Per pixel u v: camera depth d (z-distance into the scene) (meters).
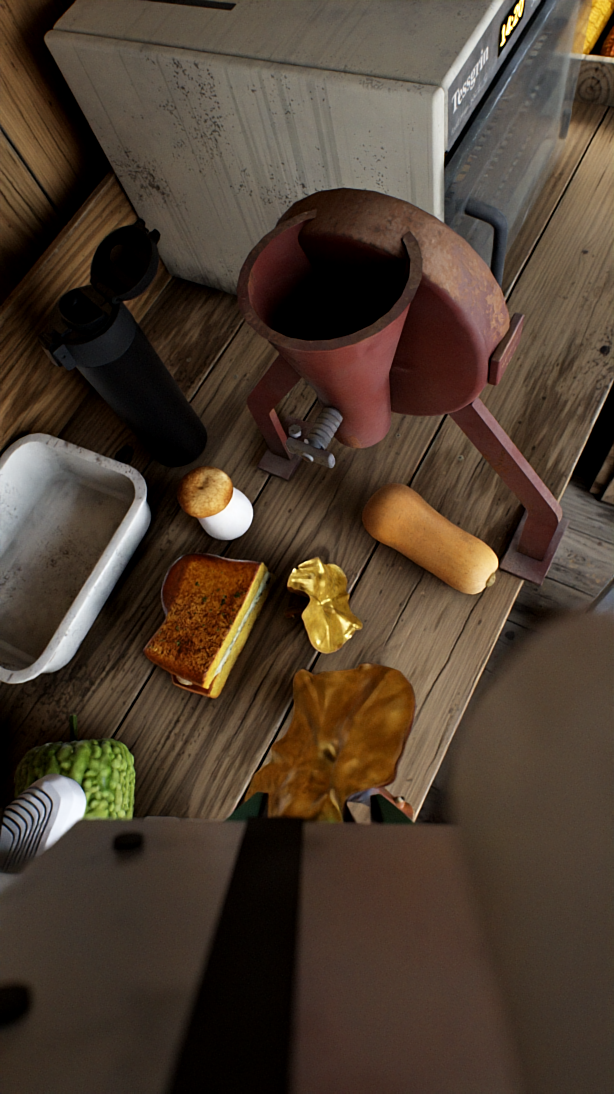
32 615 0.636
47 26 0.608
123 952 0.085
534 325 0.658
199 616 0.553
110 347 0.501
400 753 0.204
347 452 0.643
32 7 0.589
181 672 0.533
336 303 0.358
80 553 0.654
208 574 0.568
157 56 0.485
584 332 0.643
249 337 0.729
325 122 0.461
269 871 0.108
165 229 0.688
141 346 0.530
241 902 0.097
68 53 0.528
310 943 0.088
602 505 1.463
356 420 0.384
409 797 0.508
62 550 0.660
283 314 0.342
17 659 0.610
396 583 0.579
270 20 0.471
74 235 0.637
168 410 0.595
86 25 0.519
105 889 0.103
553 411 0.616
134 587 0.631
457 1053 0.067
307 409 0.674
